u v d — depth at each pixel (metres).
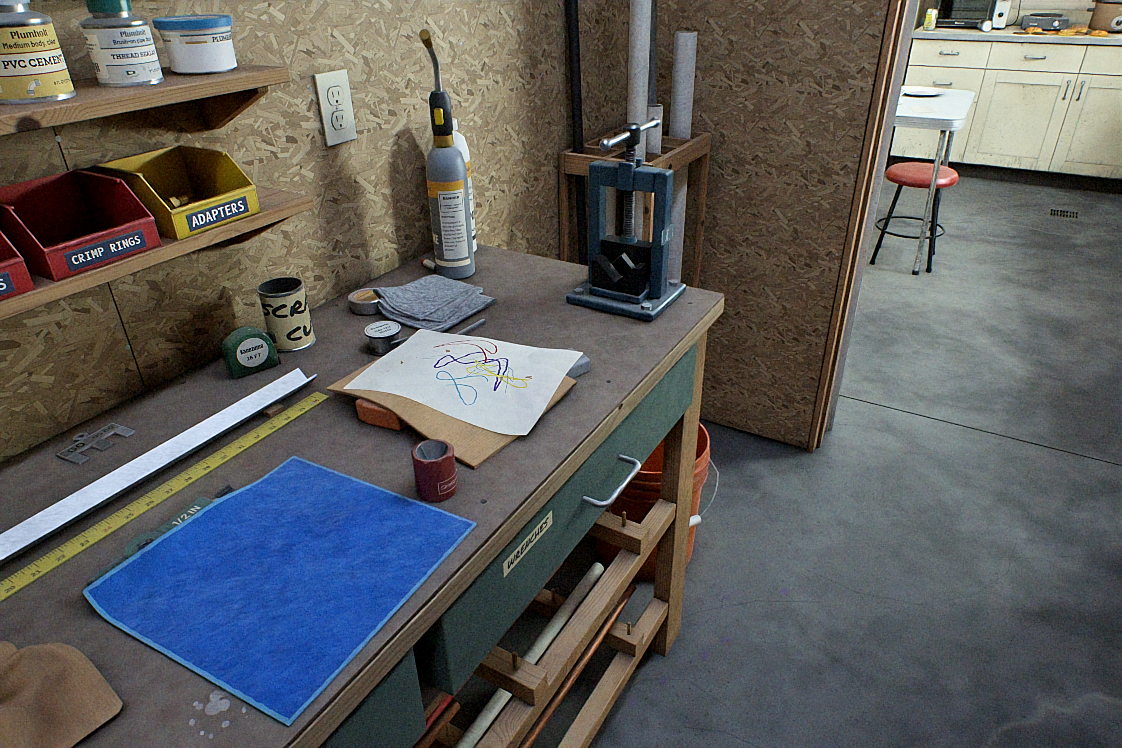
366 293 1.315
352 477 0.893
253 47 1.099
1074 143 4.633
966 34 4.641
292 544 0.794
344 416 1.014
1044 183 4.871
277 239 1.220
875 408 2.608
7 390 0.926
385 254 1.449
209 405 1.044
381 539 0.799
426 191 1.507
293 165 1.212
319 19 1.186
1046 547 2.003
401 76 1.370
